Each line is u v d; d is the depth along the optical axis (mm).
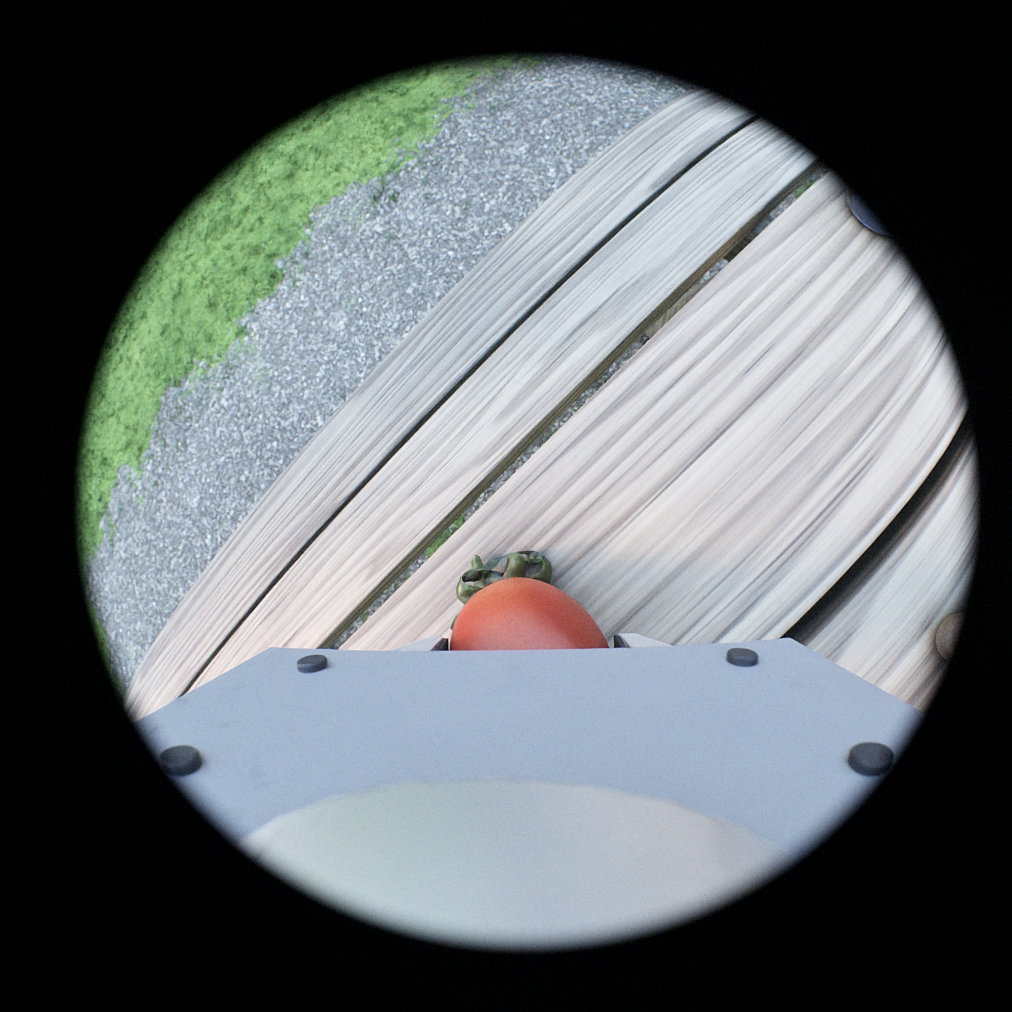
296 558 579
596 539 174
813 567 151
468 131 1180
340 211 1263
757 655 73
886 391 151
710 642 157
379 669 77
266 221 1367
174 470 1295
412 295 1127
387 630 192
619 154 530
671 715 57
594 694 65
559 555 177
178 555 1236
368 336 1145
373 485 551
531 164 1096
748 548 158
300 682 70
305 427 1157
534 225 545
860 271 159
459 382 546
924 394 146
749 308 170
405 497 536
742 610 156
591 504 176
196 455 1271
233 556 600
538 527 181
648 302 490
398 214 1191
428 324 564
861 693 56
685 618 161
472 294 553
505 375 524
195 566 1207
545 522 180
